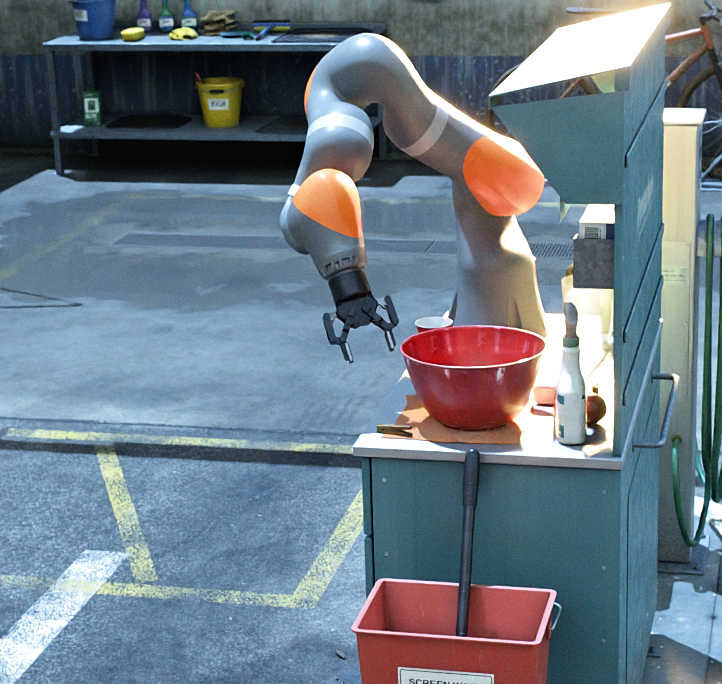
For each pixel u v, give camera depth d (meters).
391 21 10.858
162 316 7.811
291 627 4.840
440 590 3.369
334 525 5.512
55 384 6.933
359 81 3.740
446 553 3.469
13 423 6.513
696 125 4.457
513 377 3.410
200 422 6.459
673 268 4.563
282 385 6.841
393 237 9.089
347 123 3.631
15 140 11.612
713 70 9.934
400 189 10.203
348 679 4.545
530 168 3.919
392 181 10.422
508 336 3.623
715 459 4.625
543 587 3.444
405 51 10.889
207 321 7.716
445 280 8.253
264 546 5.372
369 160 3.658
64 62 11.391
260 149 11.263
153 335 7.535
